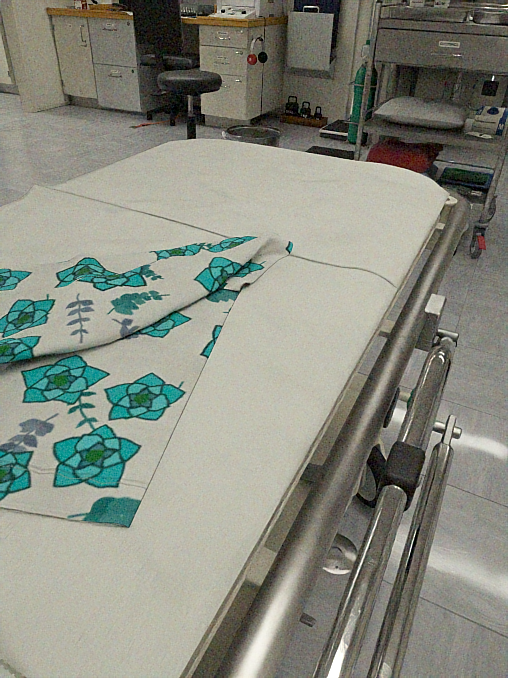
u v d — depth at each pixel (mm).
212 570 297
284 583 342
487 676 852
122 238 668
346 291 560
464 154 3572
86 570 293
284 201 799
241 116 3836
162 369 443
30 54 4103
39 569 292
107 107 4435
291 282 575
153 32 3678
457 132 2095
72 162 3156
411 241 693
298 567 352
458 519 1107
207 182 849
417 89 3790
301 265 613
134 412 398
